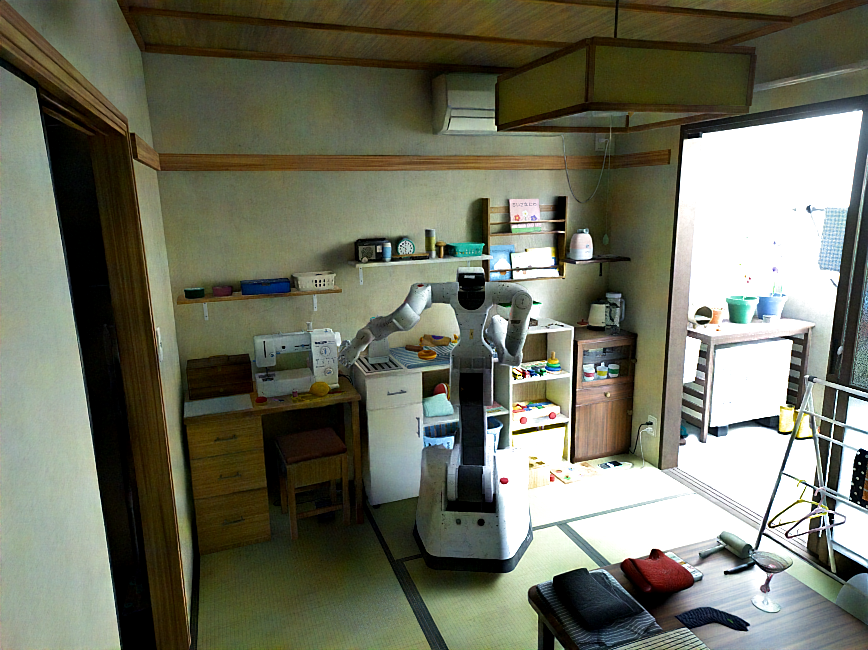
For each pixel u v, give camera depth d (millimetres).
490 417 3586
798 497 3300
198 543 2816
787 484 3442
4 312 750
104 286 2500
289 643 2295
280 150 3068
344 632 2343
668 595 1995
